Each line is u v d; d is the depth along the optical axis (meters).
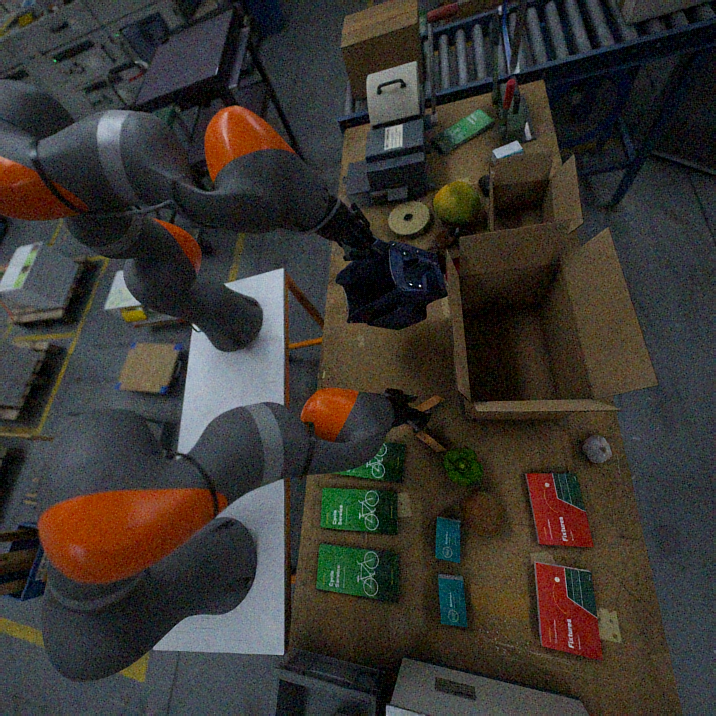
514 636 0.694
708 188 1.762
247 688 1.554
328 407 0.613
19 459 2.552
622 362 0.575
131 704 1.678
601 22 1.275
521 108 1.097
